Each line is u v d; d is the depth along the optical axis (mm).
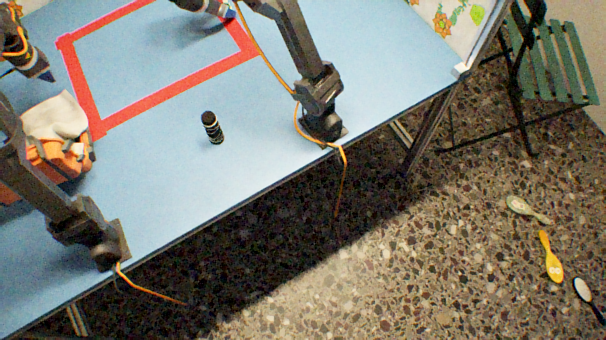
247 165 918
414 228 1597
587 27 1585
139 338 1423
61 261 826
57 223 685
